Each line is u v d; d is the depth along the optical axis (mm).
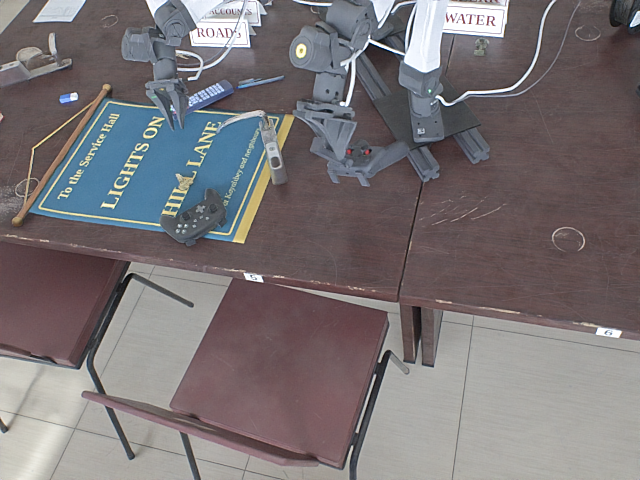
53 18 2003
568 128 1403
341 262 1269
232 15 1822
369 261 1261
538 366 1845
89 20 1970
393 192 1362
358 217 1334
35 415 1983
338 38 1048
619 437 1692
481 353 1895
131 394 1979
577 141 1376
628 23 1484
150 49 1383
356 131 1494
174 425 1021
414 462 1729
